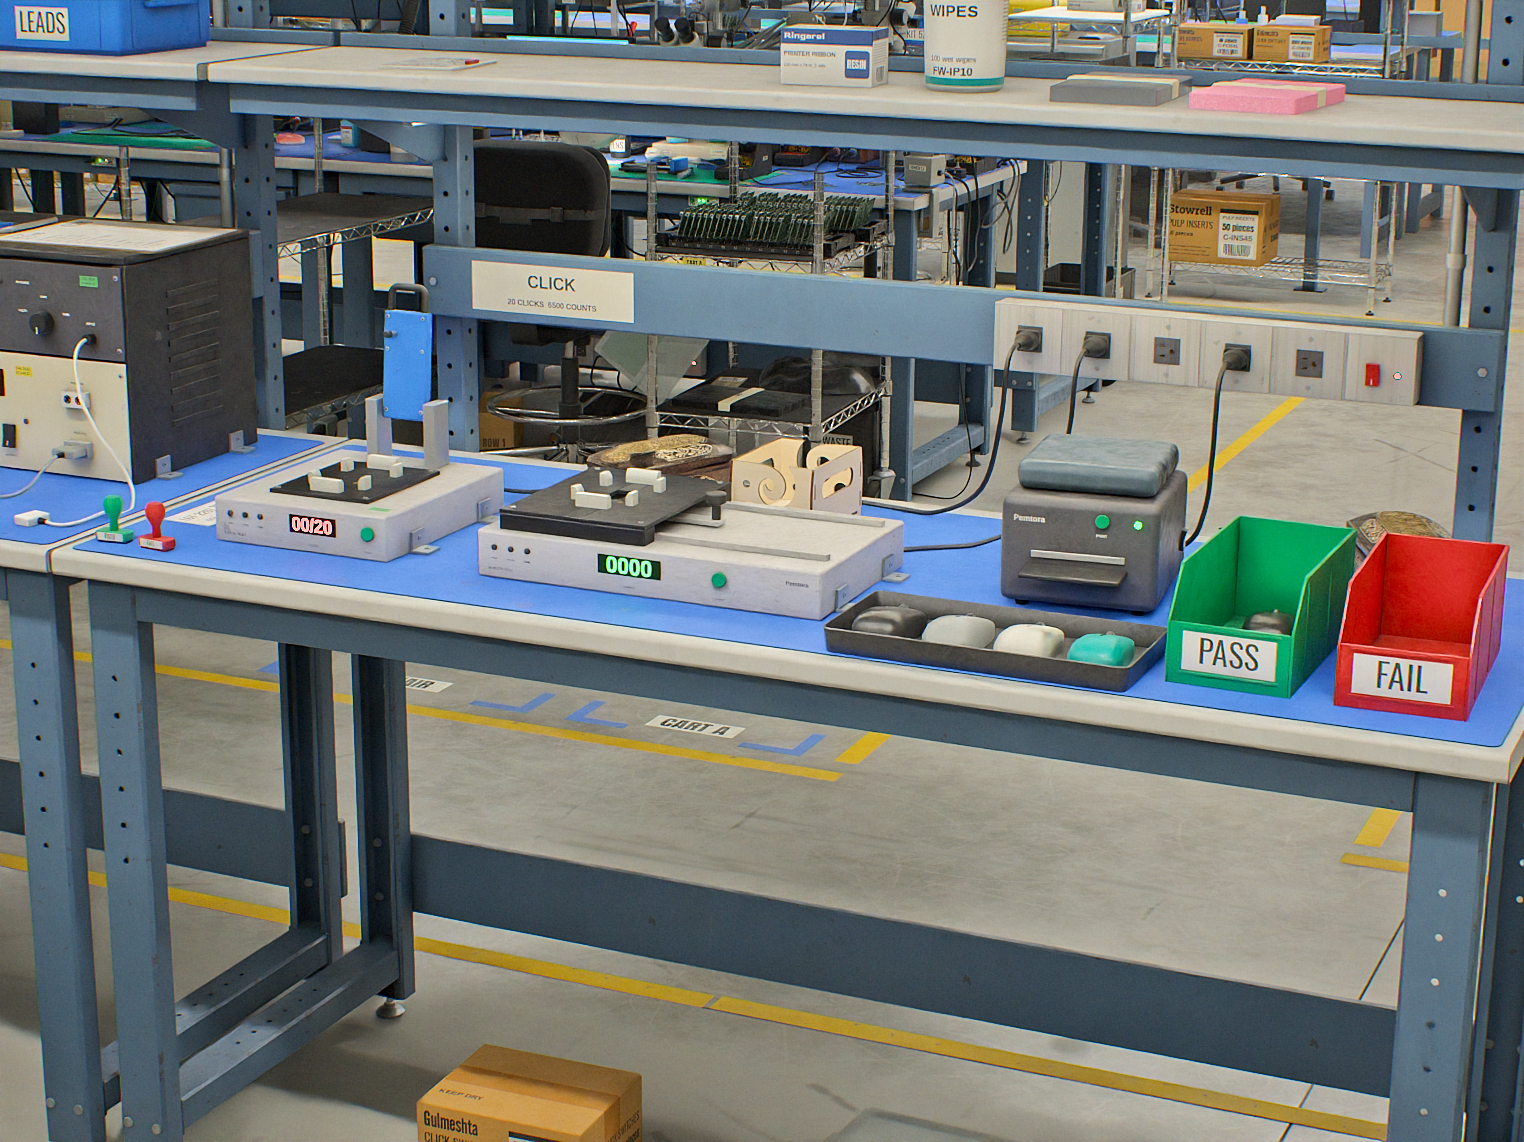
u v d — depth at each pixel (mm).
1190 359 3412
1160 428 8378
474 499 3552
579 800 5159
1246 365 3371
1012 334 3503
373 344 7881
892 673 2971
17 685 3545
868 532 3300
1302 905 4682
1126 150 3128
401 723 4084
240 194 4033
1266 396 8864
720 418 6662
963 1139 3567
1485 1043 3473
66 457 3735
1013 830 5023
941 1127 3597
